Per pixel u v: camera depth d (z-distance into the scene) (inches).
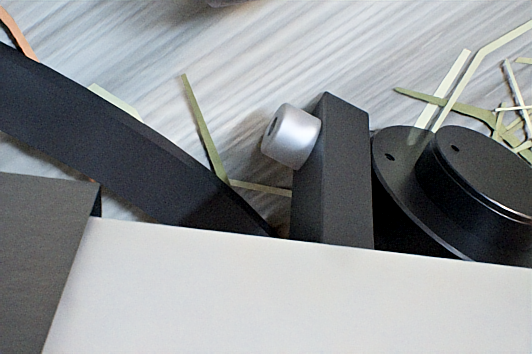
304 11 13.17
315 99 13.83
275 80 13.56
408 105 14.21
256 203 14.44
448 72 14.10
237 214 14.08
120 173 13.36
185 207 13.84
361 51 13.63
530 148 15.05
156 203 13.71
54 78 12.59
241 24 13.06
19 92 12.50
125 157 13.26
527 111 14.68
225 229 14.16
